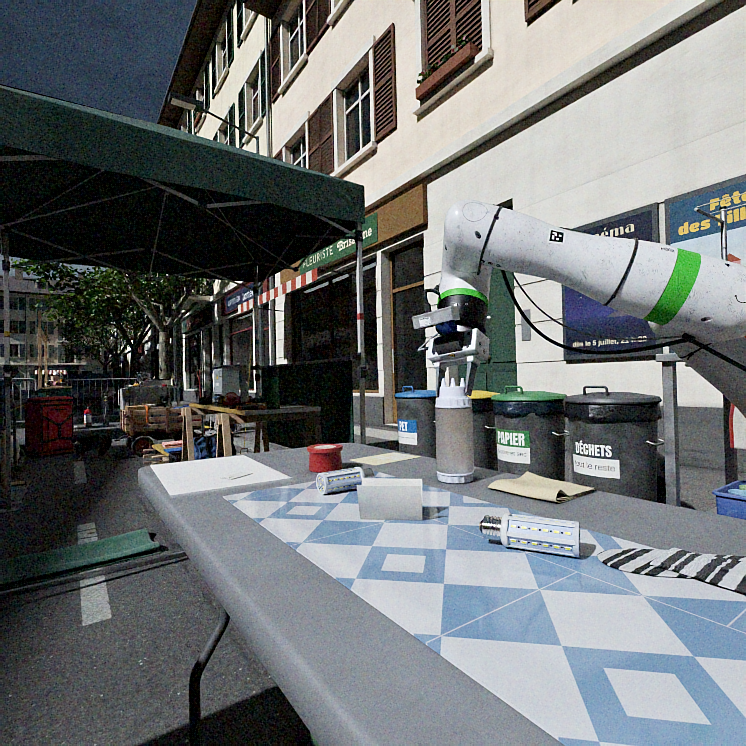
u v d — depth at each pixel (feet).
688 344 2.709
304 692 0.974
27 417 19.119
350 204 9.122
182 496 2.502
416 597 1.271
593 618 1.141
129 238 12.415
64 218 11.330
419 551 1.609
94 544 8.193
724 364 2.763
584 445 6.254
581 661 0.970
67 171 9.709
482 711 0.841
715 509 6.017
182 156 7.292
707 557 1.463
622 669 0.941
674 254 2.295
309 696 0.954
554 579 1.364
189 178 7.345
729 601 1.210
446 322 2.698
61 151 6.350
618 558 1.490
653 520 1.911
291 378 12.267
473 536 1.749
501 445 7.490
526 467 7.162
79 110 6.496
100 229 11.903
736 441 4.572
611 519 1.937
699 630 1.077
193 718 3.352
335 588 1.352
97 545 8.188
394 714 0.838
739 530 1.767
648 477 5.989
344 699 0.881
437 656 1.010
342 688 0.912
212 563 1.605
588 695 0.867
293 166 9.341
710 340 2.427
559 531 1.523
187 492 2.547
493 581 1.360
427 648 1.041
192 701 3.354
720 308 2.223
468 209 2.575
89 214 11.415
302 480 2.837
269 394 8.977
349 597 1.294
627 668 0.944
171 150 7.201
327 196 8.821
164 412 19.194
